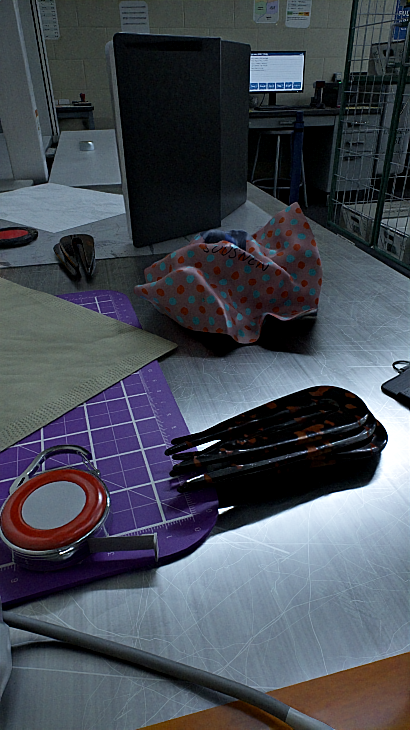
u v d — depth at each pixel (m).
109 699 0.153
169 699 0.153
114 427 0.267
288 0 3.777
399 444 0.256
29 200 0.775
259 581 0.188
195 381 0.312
